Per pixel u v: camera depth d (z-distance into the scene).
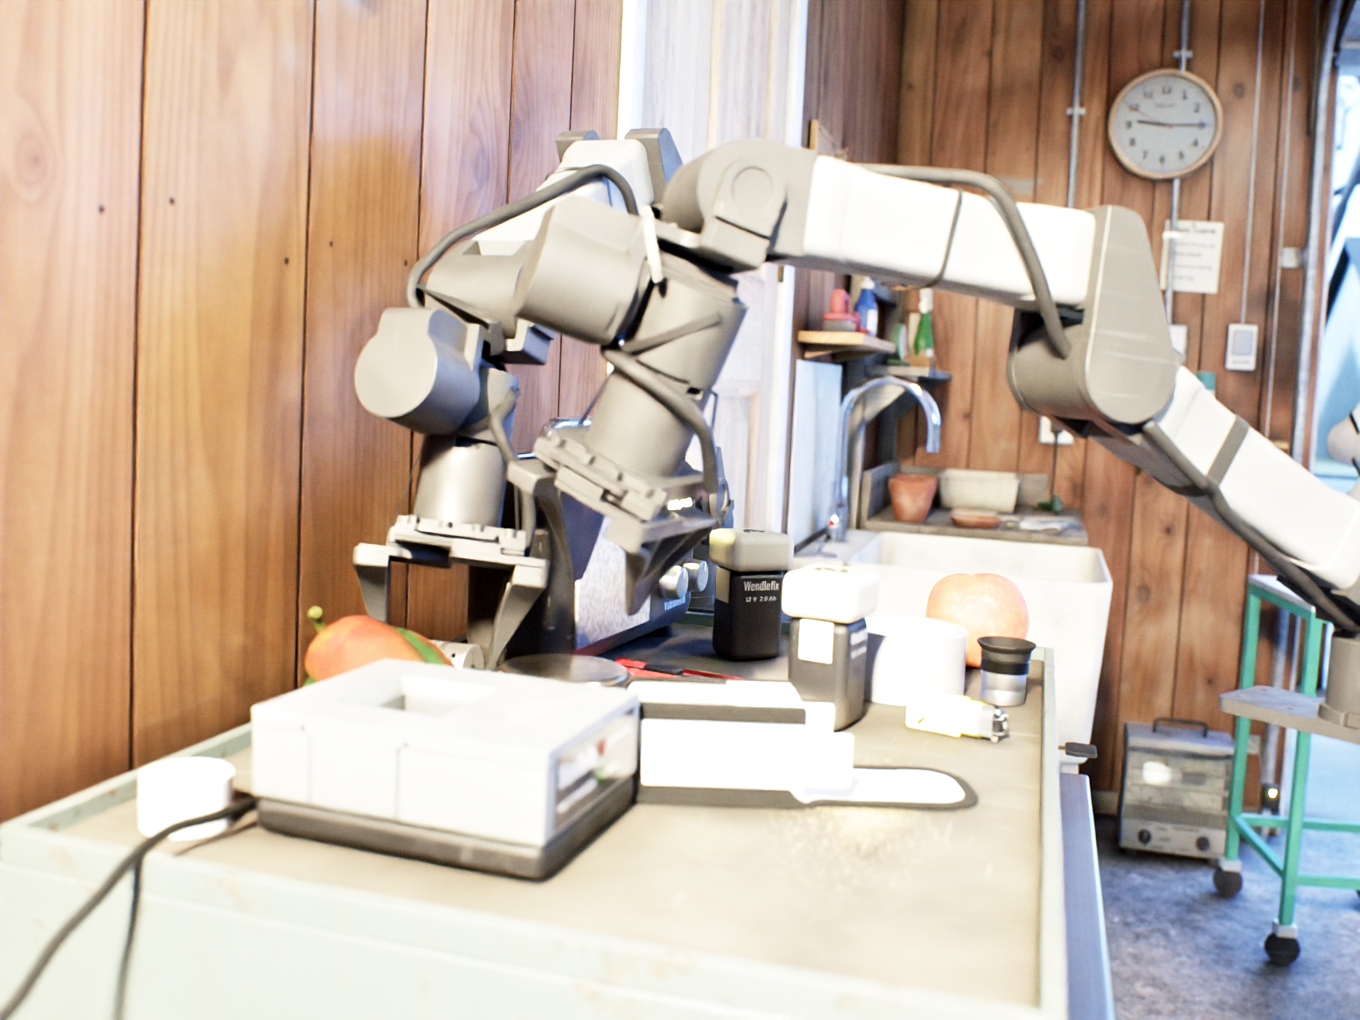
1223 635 3.527
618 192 0.967
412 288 0.840
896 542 2.923
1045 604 2.307
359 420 0.893
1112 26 3.510
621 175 0.941
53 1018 0.558
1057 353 0.760
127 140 0.647
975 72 3.624
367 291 0.891
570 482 0.689
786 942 0.511
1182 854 3.280
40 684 0.615
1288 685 3.486
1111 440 0.789
